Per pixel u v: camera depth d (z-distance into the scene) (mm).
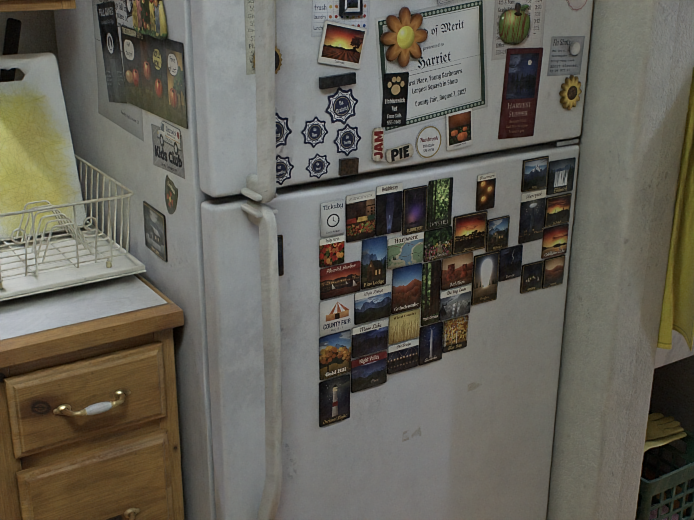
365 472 1810
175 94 1502
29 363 1537
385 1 1525
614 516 2096
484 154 1790
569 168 1861
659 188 1849
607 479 2041
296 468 1714
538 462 2084
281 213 1537
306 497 1748
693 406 2642
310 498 1754
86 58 1833
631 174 1799
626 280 1878
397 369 1772
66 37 1910
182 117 1496
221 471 1642
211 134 1432
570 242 1932
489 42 1665
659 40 1726
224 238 1494
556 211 1877
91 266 1728
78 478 1624
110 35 1697
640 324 1944
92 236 1824
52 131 1849
